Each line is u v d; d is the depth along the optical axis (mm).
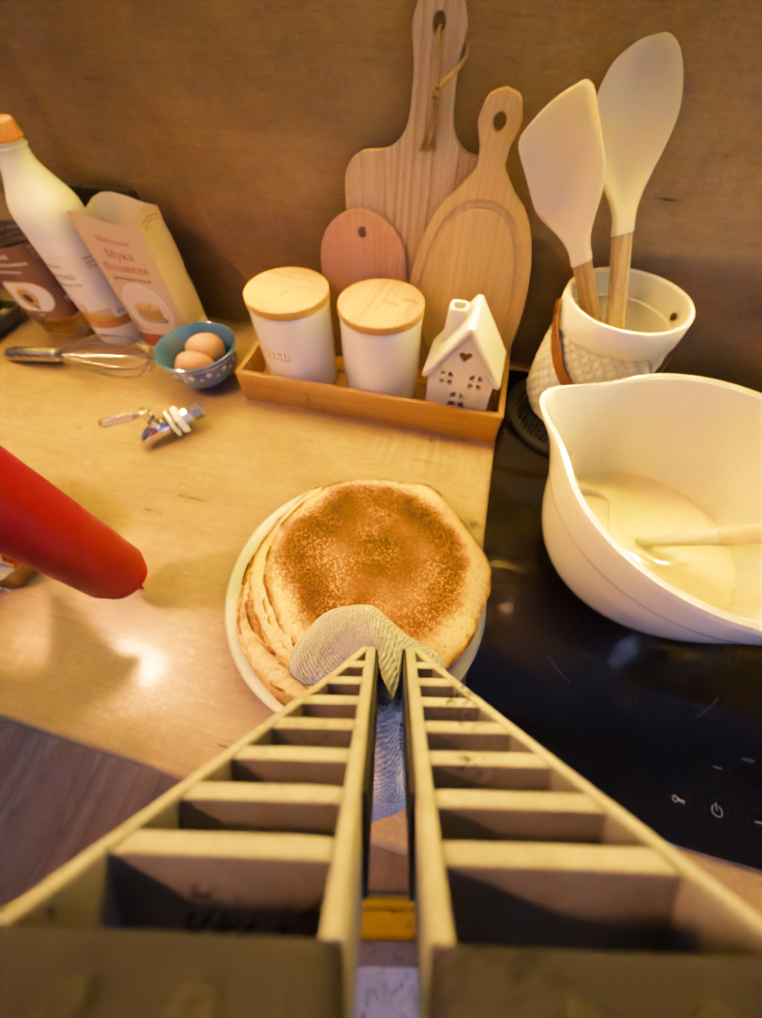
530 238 390
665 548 353
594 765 301
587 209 344
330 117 379
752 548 337
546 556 396
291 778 67
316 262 505
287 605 315
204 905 51
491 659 343
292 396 502
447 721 84
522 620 361
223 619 368
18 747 1079
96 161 466
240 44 351
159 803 57
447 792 59
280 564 332
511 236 393
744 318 438
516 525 415
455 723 77
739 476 345
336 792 59
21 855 957
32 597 381
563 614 364
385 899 814
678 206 371
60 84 410
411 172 381
